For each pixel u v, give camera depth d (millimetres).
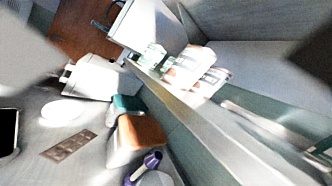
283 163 64
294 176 53
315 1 167
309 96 206
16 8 1087
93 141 354
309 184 52
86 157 299
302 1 175
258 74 282
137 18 394
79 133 355
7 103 342
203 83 253
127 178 286
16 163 227
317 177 69
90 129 394
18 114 315
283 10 202
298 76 228
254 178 52
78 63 442
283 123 216
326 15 178
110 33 386
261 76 275
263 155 61
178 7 320
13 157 219
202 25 374
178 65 187
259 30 276
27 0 1158
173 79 190
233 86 315
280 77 248
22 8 1153
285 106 224
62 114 360
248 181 53
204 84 252
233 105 290
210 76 247
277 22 231
